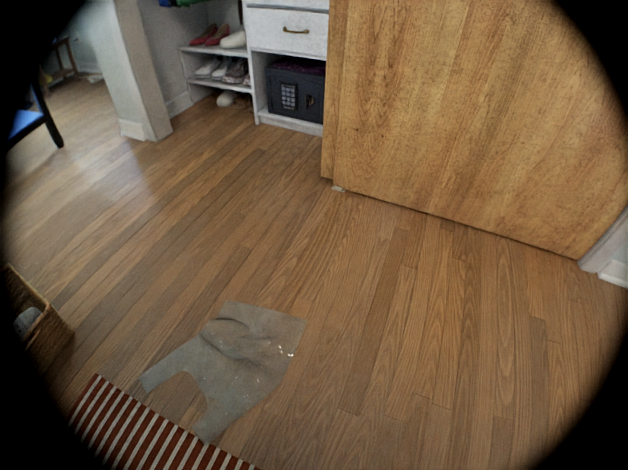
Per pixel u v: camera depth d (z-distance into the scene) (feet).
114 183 4.079
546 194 2.999
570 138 2.521
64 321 2.351
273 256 3.275
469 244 3.533
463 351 2.585
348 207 3.913
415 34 2.509
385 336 2.675
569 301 2.974
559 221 3.134
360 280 3.110
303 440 2.055
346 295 2.965
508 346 2.617
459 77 2.611
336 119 3.585
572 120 2.410
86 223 3.492
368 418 2.182
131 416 2.042
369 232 3.603
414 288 3.058
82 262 3.066
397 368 2.470
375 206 3.952
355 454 1.999
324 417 2.178
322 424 2.141
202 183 4.141
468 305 2.931
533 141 2.704
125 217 3.600
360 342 2.626
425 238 3.573
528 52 2.223
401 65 2.748
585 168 2.629
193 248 3.303
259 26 4.098
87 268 3.015
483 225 3.615
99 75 7.546
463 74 2.578
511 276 3.213
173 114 5.603
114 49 3.859
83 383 2.178
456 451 2.004
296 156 4.735
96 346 2.425
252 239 3.439
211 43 5.109
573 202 2.915
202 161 4.531
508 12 2.085
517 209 3.271
